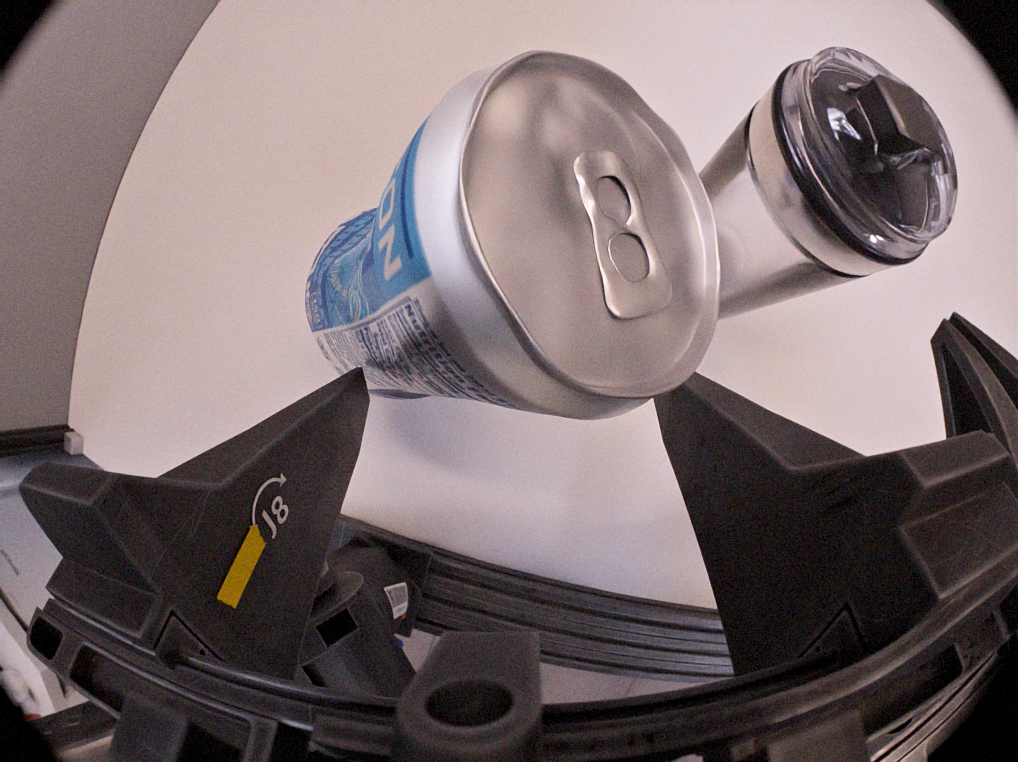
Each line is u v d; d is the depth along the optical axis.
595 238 0.072
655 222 0.081
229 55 0.311
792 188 0.096
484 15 0.294
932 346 0.086
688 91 0.284
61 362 0.304
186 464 0.066
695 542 0.285
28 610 0.350
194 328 0.309
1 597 0.325
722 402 0.079
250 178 0.306
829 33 0.271
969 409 0.072
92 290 0.320
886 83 0.060
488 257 0.061
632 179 0.075
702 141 0.284
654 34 0.285
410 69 0.298
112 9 0.186
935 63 0.256
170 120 0.314
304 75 0.304
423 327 0.072
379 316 0.091
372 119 0.300
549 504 0.292
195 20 0.300
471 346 0.065
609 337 0.074
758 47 0.279
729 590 0.072
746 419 0.071
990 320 0.260
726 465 0.074
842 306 0.277
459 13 0.296
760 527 0.063
